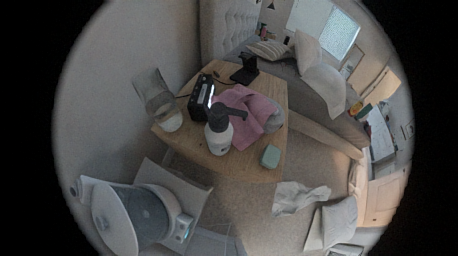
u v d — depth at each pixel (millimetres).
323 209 477
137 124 352
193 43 478
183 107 325
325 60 1728
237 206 627
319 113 684
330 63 1702
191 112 263
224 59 654
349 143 701
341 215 345
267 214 607
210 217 567
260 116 263
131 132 326
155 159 545
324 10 651
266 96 394
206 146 273
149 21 163
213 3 258
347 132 654
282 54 692
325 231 330
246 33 998
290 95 678
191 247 277
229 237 490
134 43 174
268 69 644
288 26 1512
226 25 506
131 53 188
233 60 647
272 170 261
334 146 796
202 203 289
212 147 210
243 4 470
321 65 647
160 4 136
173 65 434
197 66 649
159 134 272
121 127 266
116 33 84
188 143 271
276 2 1046
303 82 651
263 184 719
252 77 428
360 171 644
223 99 339
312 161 844
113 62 138
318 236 386
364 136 552
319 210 553
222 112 135
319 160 856
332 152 921
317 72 601
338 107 573
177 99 339
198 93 264
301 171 789
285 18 1341
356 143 679
